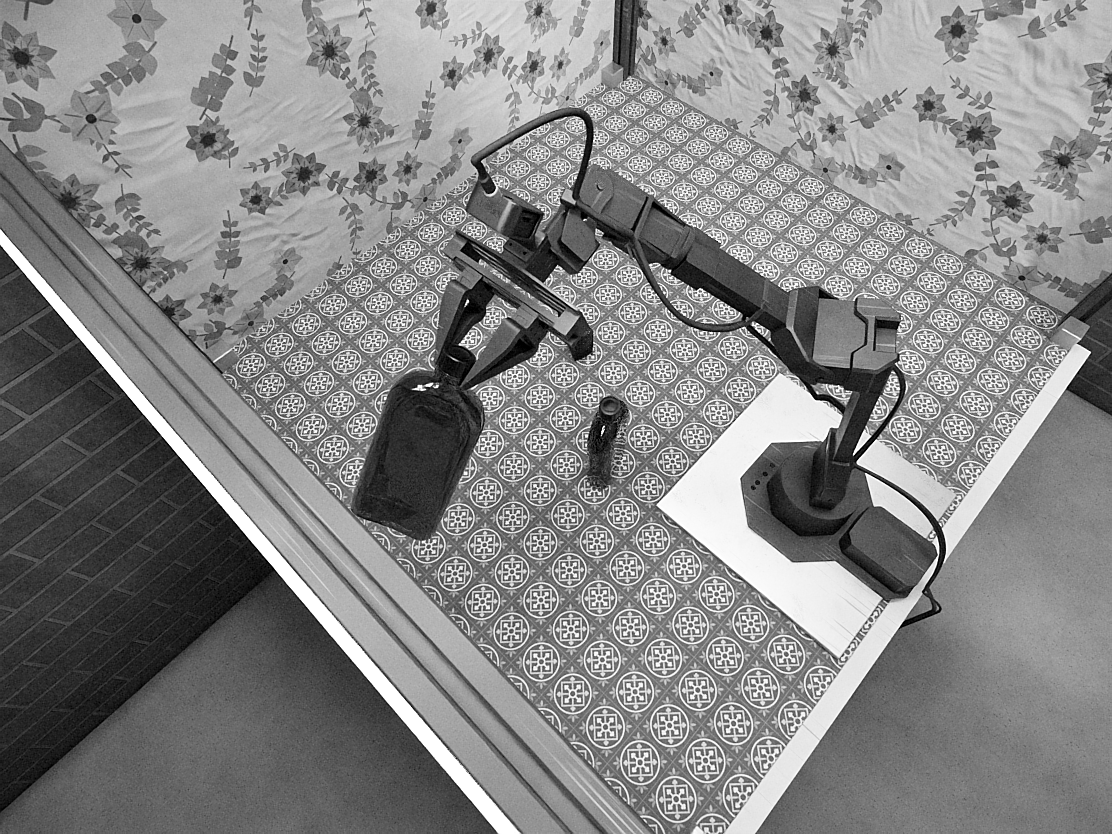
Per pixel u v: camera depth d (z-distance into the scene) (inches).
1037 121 40.49
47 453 45.12
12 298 37.40
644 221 22.73
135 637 64.85
